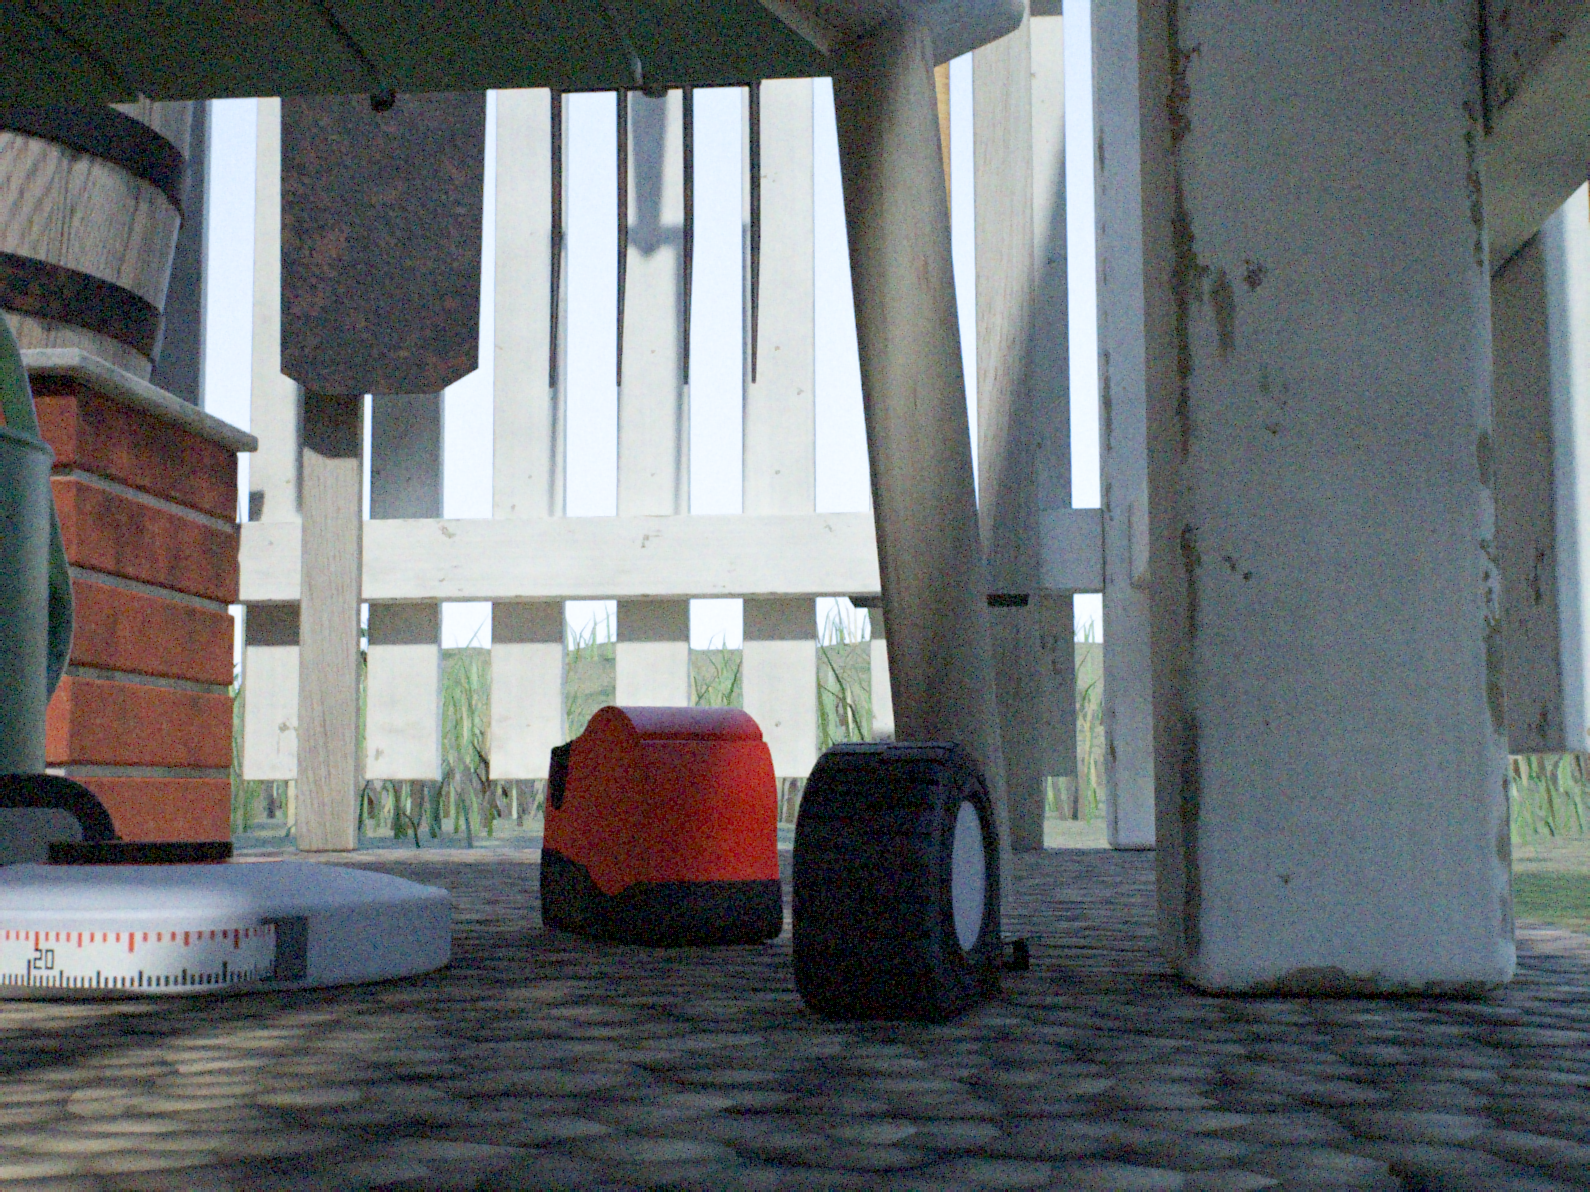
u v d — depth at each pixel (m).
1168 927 0.525
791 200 1.780
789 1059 0.383
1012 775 1.652
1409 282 0.497
